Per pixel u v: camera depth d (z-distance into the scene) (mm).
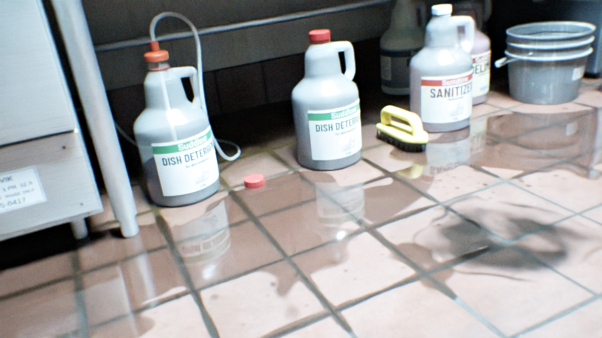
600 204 909
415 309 708
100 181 1236
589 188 964
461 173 1074
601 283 721
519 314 680
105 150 893
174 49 1526
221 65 1601
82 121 1474
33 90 802
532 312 681
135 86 1505
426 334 663
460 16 1392
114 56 1463
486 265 780
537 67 1359
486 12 1977
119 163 914
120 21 1440
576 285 721
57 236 1006
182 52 1538
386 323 689
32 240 1003
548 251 797
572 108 1355
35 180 862
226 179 1170
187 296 788
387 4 1782
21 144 836
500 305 699
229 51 1598
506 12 1771
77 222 971
